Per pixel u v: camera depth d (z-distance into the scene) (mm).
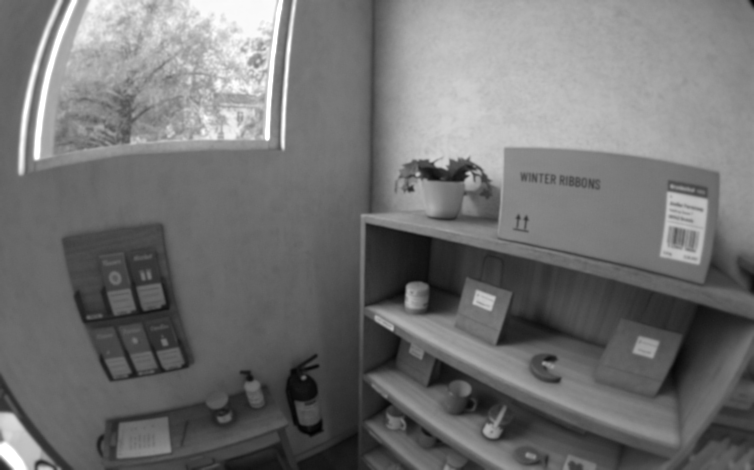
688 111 208
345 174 1145
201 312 845
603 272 282
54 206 422
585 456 354
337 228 1174
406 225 622
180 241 763
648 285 216
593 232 305
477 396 721
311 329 1184
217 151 788
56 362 416
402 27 910
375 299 838
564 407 324
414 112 966
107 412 556
